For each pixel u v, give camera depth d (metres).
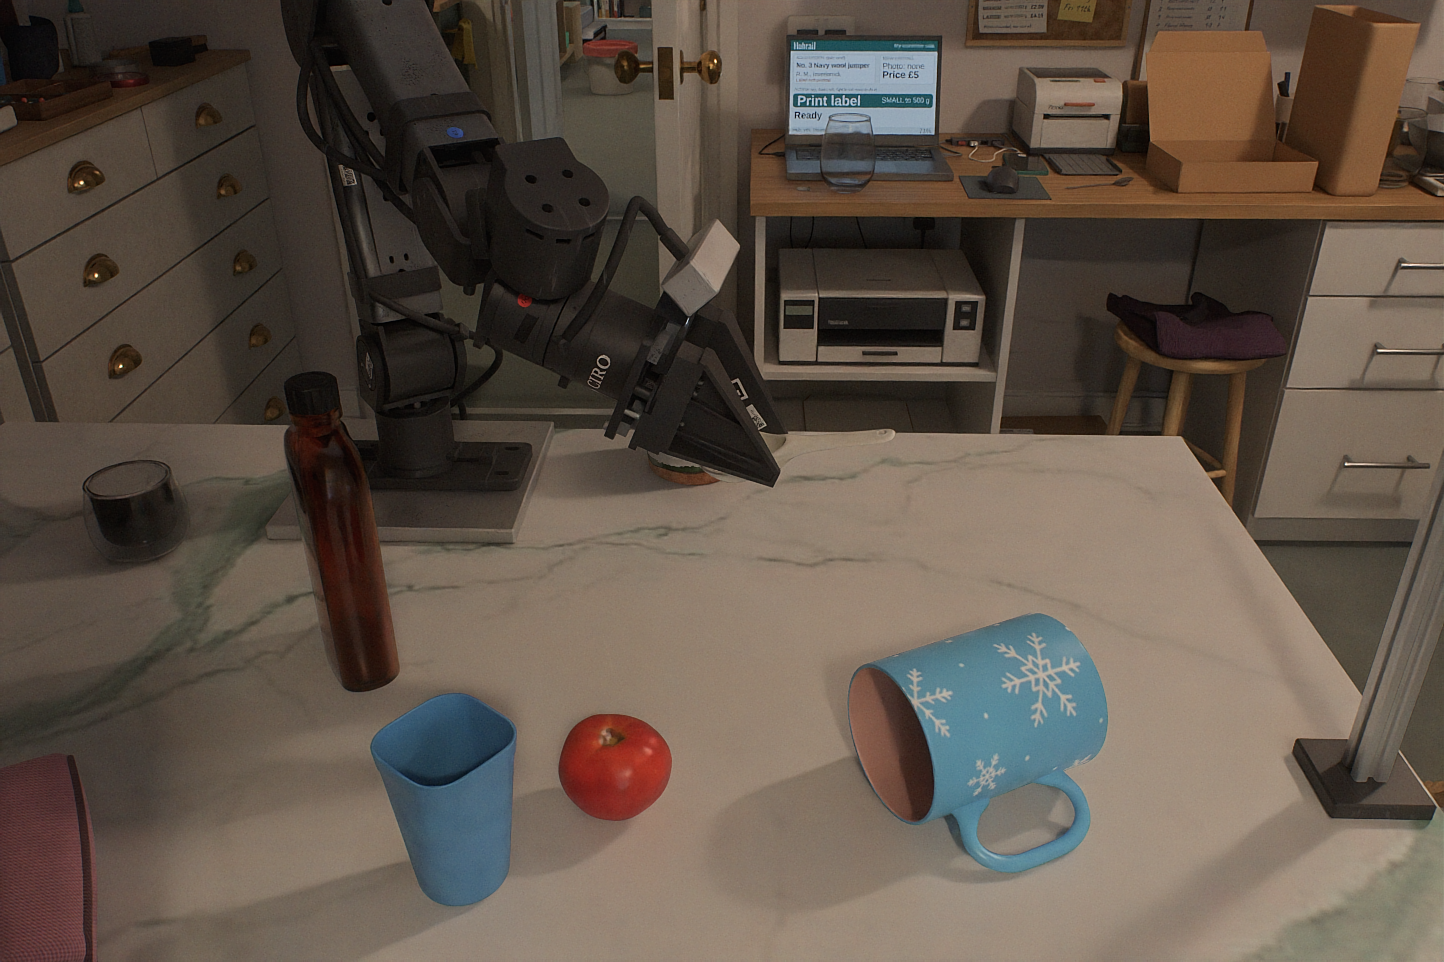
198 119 2.370
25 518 1.002
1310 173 2.163
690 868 0.660
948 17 2.562
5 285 1.799
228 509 1.015
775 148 2.497
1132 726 0.767
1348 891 0.646
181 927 0.624
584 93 7.045
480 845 0.614
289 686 0.802
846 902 0.639
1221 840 0.679
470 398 3.174
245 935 0.620
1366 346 2.253
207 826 0.688
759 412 0.771
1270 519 2.507
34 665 0.823
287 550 0.957
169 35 2.609
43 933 0.572
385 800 0.707
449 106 0.772
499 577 0.922
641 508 1.018
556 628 0.862
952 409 2.825
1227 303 2.578
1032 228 2.782
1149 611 0.882
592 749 0.669
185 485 1.053
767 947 0.613
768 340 2.472
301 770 0.730
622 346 0.709
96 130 2.011
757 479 0.733
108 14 2.590
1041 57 2.598
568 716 0.775
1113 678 0.811
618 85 6.977
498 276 0.695
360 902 0.639
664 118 1.892
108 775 0.726
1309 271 2.204
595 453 1.109
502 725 0.624
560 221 0.644
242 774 0.727
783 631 0.859
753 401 0.768
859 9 2.557
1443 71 2.597
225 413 2.515
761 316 2.266
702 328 0.750
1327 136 2.177
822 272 2.398
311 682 0.806
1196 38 2.326
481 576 0.923
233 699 0.790
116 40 2.616
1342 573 2.417
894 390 2.928
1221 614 0.878
